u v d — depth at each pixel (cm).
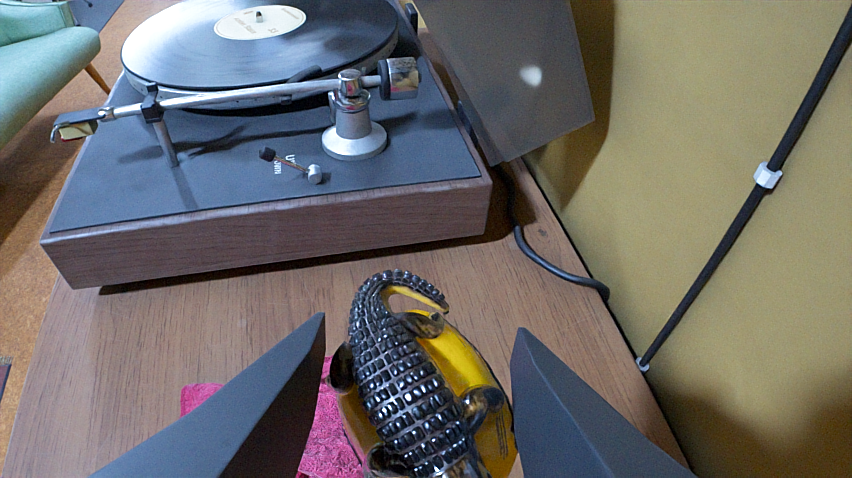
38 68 155.8
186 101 33.5
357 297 10.1
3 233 151.3
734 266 25.9
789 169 21.2
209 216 33.6
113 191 34.9
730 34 23.3
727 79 24.2
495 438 9.4
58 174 174.6
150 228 33.0
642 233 34.7
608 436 6.6
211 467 5.4
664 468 6.0
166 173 36.5
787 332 22.4
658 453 6.3
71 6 315.6
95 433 29.6
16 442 28.4
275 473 7.3
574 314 38.1
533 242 43.5
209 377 33.2
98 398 31.4
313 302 38.1
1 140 139.9
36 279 137.9
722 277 27.0
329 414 27.6
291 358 8.0
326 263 41.0
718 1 23.5
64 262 33.2
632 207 35.5
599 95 37.5
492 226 44.7
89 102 213.3
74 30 176.9
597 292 39.8
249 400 6.7
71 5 317.3
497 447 9.5
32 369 32.4
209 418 6.2
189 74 40.6
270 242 36.6
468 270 40.9
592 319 37.8
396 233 38.8
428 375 8.5
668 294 32.5
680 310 30.2
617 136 36.0
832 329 19.6
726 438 27.6
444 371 9.2
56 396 31.2
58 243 31.8
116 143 39.4
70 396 31.3
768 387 24.0
